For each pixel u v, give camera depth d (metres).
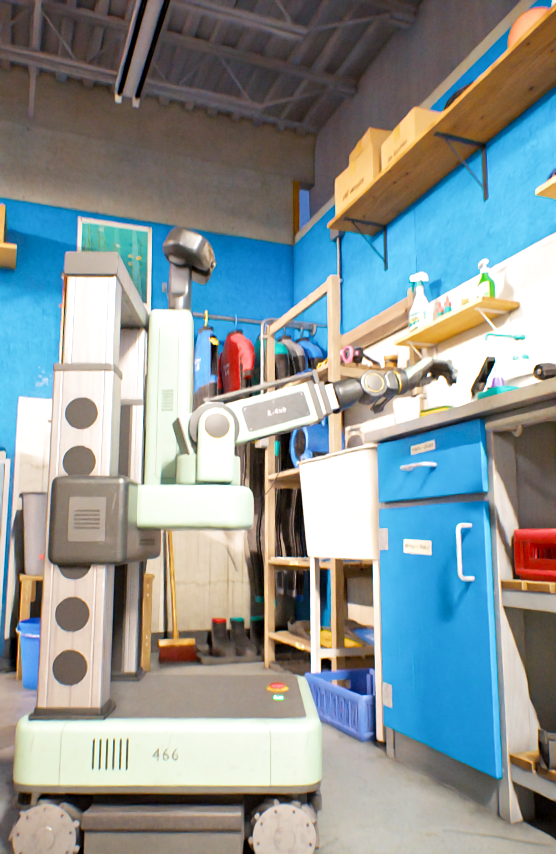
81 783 1.223
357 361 2.929
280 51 3.854
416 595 1.794
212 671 3.141
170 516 1.412
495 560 1.543
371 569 2.708
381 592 1.958
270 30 3.229
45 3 3.459
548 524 1.616
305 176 4.549
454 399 1.886
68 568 1.310
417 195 3.016
